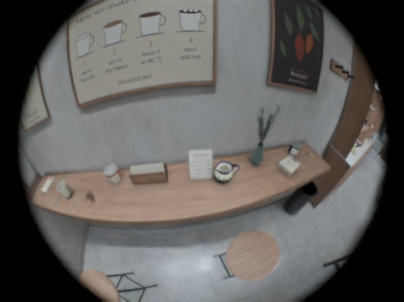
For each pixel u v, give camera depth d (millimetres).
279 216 1294
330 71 532
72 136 473
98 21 224
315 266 616
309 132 839
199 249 1061
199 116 592
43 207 309
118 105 473
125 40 321
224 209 497
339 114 821
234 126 663
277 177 618
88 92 387
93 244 870
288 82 551
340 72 520
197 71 464
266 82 546
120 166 661
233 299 575
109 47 315
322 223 1042
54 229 471
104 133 526
